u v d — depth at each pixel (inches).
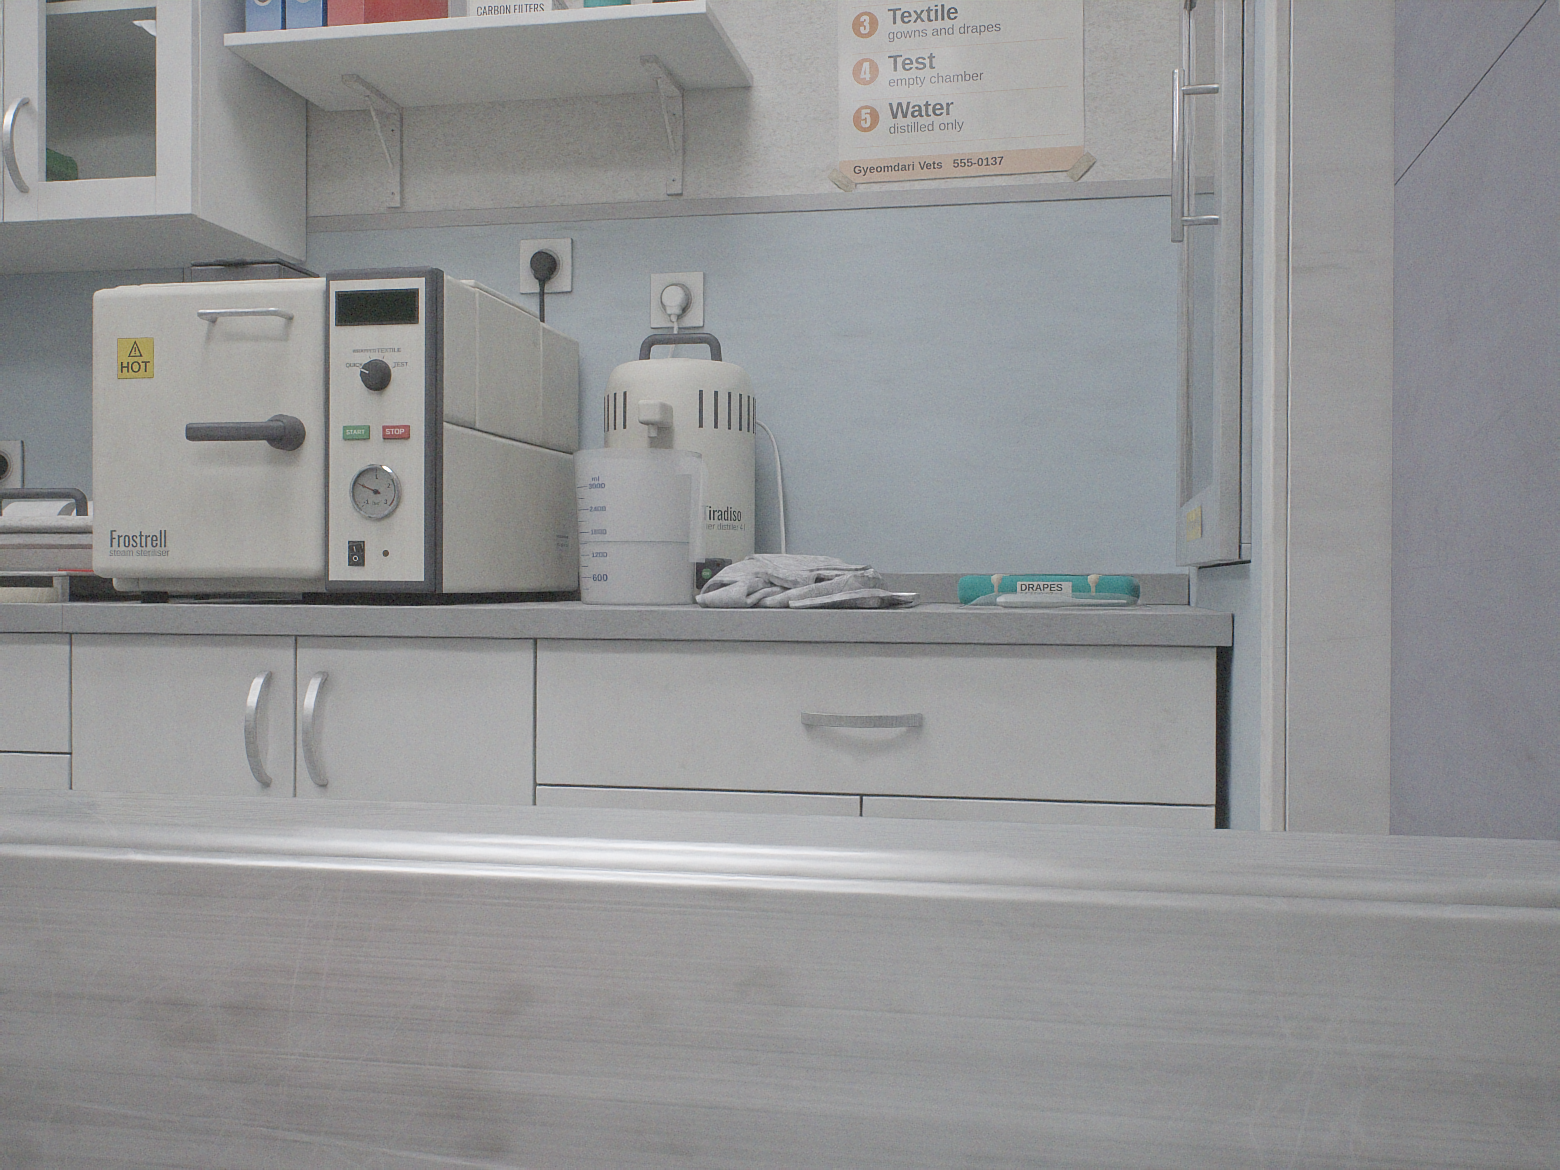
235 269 78.92
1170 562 84.89
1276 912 5.53
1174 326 84.79
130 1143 6.35
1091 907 5.65
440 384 70.11
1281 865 5.84
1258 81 54.62
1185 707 62.60
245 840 6.56
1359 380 47.73
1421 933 5.43
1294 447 48.12
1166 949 5.59
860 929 5.81
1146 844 6.29
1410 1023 5.42
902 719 63.86
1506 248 35.05
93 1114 6.39
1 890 6.53
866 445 88.15
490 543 76.29
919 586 86.89
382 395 69.55
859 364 88.21
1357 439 47.75
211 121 84.22
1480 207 37.29
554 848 6.32
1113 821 63.18
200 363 71.32
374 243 93.98
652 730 66.98
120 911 6.41
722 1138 5.88
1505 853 6.12
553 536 85.62
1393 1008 5.43
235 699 70.84
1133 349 85.22
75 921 6.45
